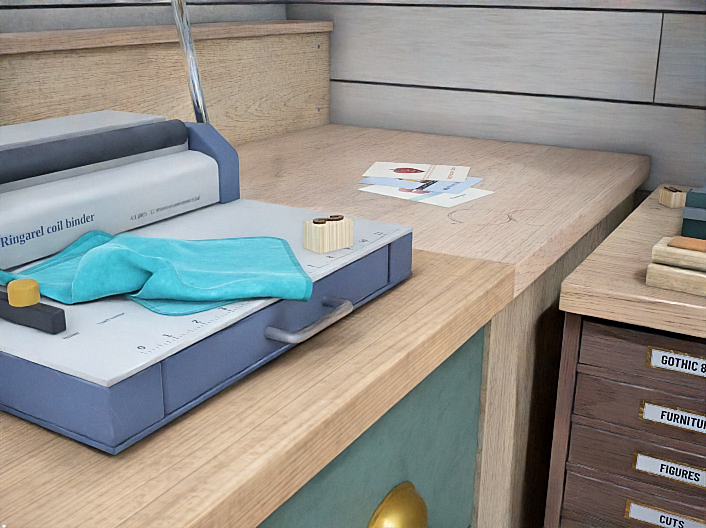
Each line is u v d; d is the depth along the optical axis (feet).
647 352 2.806
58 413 1.493
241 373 1.732
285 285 1.788
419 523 2.181
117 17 3.981
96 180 2.172
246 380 1.771
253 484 1.436
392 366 1.866
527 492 3.428
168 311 1.690
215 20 4.607
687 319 2.614
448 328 2.131
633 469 2.945
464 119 4.770
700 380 2.744
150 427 1.512
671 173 4.277
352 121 5.142
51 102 3.325
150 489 1.379
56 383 1.471
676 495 2.897
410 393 2.196
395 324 2.078
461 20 4.621
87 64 3.453
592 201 3.332
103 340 1.557
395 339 1.989
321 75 5.043
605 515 3.055
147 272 1.749
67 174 2.167
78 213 2.075
